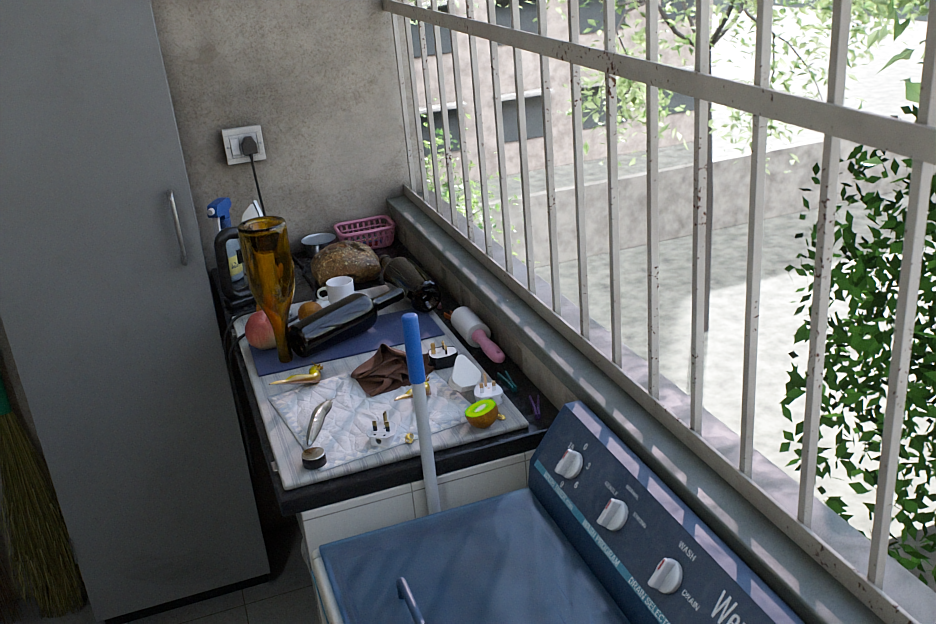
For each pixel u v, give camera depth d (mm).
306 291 2236
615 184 1363
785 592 1032
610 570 1242
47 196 1975
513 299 1824
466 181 2031
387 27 2378
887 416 902
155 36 1934
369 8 2346
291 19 2293
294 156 2415
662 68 1150
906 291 843
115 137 1978
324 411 1638
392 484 1498
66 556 2456
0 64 1858
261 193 2421
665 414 1339
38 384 2109
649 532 1202
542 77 1515
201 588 2439
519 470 1573
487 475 1555
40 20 1854
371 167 2495
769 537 1104
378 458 1505
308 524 1472
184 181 2057
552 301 1681
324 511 1474
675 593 1127
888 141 819
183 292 2145
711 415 1366
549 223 1617
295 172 2431
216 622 2442
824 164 912
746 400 1136
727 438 1307
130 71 1942
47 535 2435
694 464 1256
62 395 2136
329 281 2066
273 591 2535
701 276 1188
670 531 1173
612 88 1307
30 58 1872
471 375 1656
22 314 2043
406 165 2525
